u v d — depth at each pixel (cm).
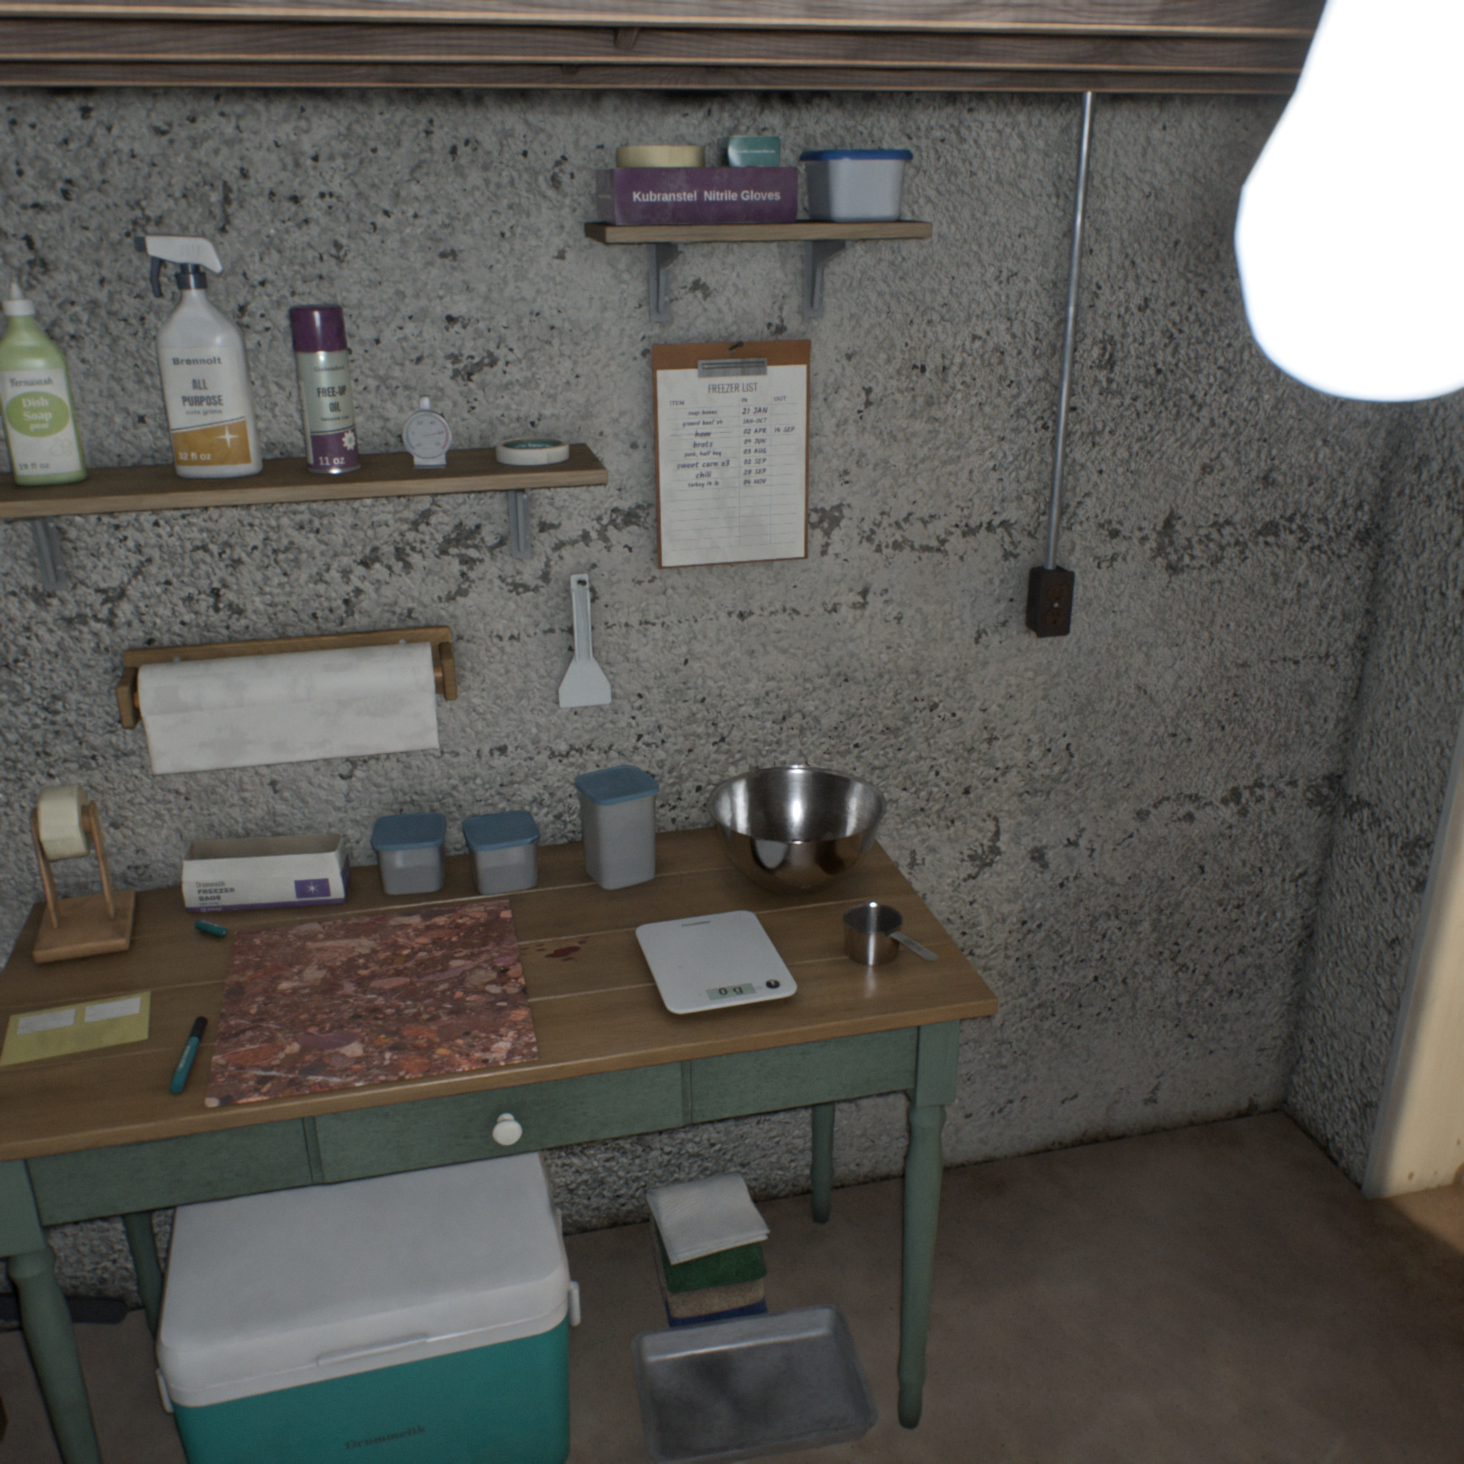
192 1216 195.7
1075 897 244.2
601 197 175.4
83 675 189.2
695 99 181.2
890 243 194.0
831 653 214.8
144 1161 158.3
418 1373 184.2
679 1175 246.2
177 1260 187.8
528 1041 165.7
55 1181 156.5
